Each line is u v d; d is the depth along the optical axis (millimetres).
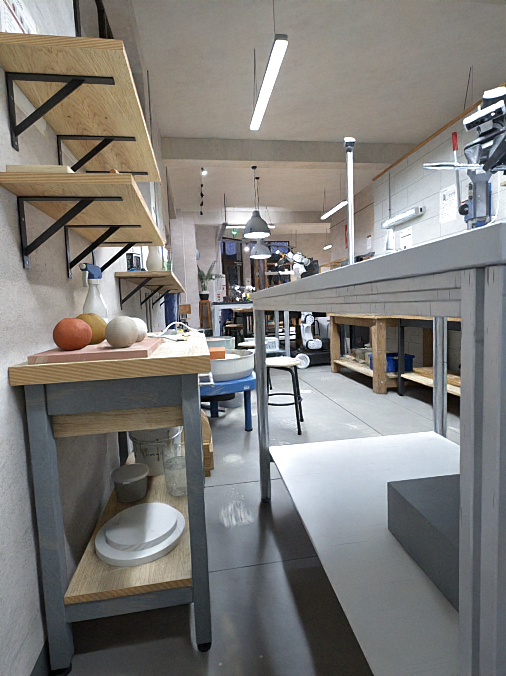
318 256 13086
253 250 7056
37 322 883
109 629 953
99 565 916
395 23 3265
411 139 5659
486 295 270
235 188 7668
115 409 809
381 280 418
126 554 925
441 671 591
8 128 791
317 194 8335
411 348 3703
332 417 2626
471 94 4466
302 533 1318
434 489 904
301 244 12957
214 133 5196
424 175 3352
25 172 727
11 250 776
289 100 4432
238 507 1505
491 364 269
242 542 1281
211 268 11012
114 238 1324
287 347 4570
